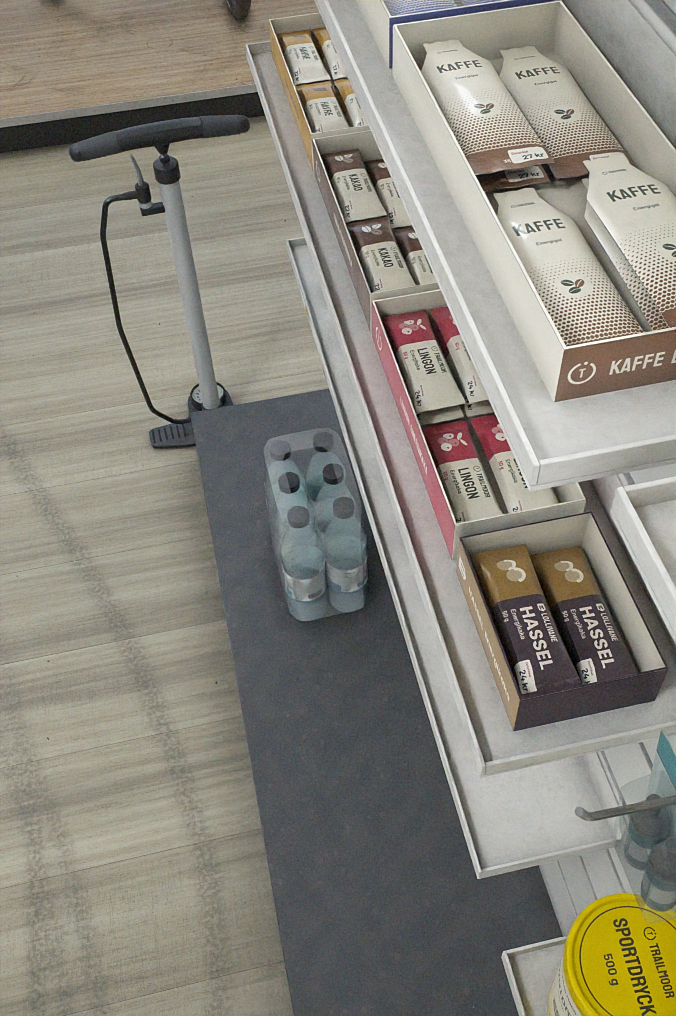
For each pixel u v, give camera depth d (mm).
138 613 1714
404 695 1466
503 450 849
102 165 2571
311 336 2141
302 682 1485
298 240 1562
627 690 699
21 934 1391
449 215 581
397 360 928
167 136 1484
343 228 1019
